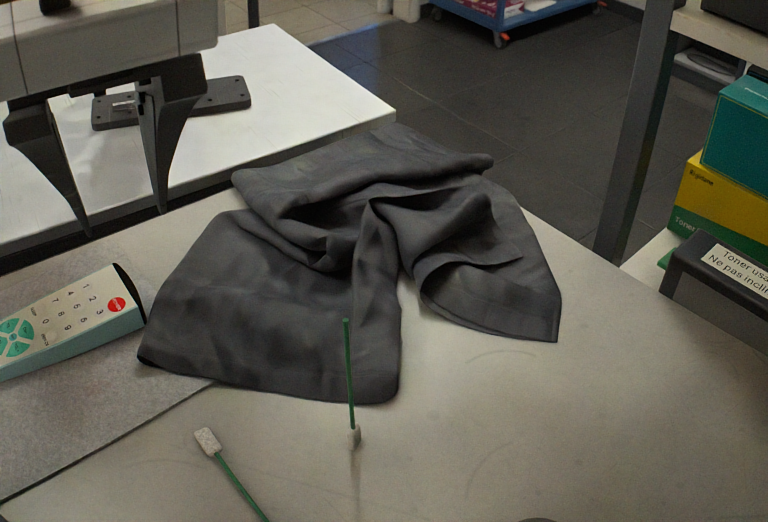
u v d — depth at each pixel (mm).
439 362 446
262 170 632
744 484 341
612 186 576
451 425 396
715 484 345
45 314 404
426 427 393
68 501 290
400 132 720
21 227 519
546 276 531
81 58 198
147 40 212
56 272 469
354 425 362
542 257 553
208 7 220
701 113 2710
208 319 447
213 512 312
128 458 333
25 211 540
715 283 580
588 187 2193
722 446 373
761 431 381
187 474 333
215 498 322
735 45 454
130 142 669
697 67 2894
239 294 464
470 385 428
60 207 555
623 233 591
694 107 2755
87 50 198
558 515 332
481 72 2921
